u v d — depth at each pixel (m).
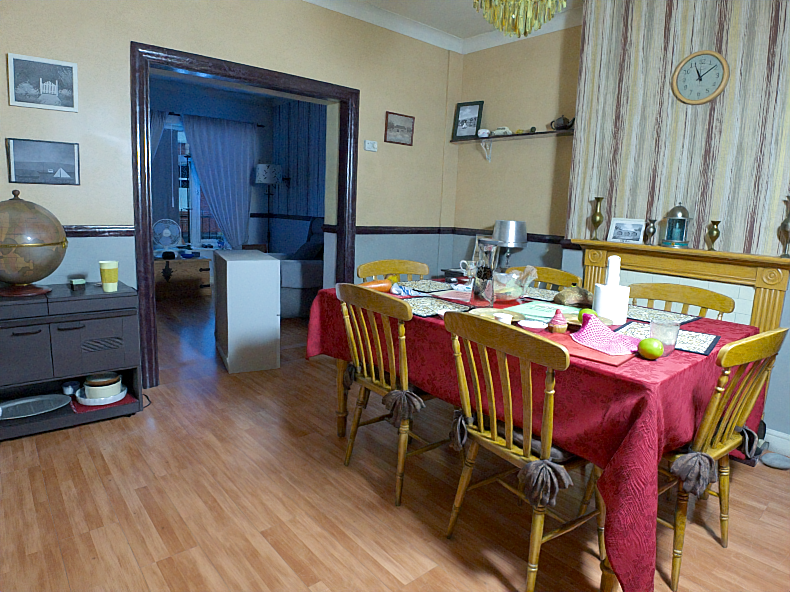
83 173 2.556
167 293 5.615
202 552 1.570
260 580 1.464
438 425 2.620
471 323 1.424
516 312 1.813
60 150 2.451
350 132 3.612
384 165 3.885
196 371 3.274
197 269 5.816
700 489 1.401
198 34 2.822
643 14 2.731
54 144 2.428
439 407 2.862
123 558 1.513
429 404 2.900
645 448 1.168
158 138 5.822
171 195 6.338
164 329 4.290
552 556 1.624
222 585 1.434
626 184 2.904
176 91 6.050
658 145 2.743
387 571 1.531
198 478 2.003
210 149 6.259
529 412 1.362
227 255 3.452
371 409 2.793
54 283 2.546
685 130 2.627
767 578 1.514
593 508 1.906
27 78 2.308
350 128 3.606
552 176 3.690
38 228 2.128
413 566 1.558
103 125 2.581
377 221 3.927
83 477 1.949
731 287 2.511
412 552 1.625
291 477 2.052
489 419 1.589
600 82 2.967
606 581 1.389
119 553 1.534
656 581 1.509
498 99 4.002
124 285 2.569
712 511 1.892
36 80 2.334
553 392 1.270
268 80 3.138
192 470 2.061
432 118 4.142
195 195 6.543
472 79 4.188
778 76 2.276
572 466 1.396
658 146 2.744
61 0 2.356
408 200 4.108
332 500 1.902
